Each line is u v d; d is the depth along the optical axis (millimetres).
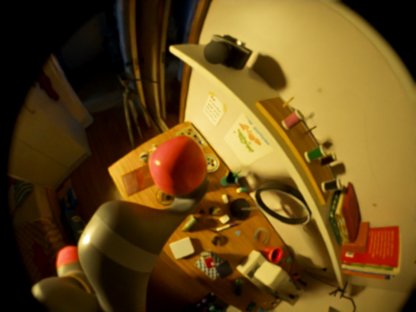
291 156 229
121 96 1264
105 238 99
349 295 353
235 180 702
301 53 158
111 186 1073
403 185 104
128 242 115
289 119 209
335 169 296
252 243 746
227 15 154
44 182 454
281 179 525
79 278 109
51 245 354
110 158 1113
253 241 751
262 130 228
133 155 597
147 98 1160
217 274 622
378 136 136
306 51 145
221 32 221
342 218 216
